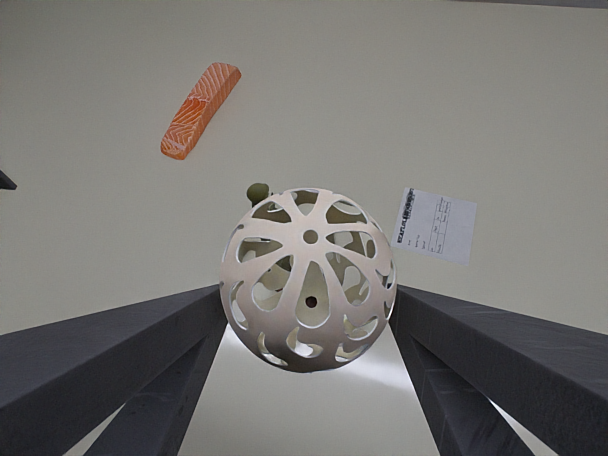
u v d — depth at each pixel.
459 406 0.071
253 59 0.594
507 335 0.055
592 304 0.365
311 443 0.331
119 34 0.662
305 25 0.623
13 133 0.564
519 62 0.534
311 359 0.075
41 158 0.533
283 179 0.474
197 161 0.502
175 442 0.072
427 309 0.076
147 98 0.573
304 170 0.477
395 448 0.323
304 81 0.558
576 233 0.401
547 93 0.501
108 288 0.423
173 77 0.591
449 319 0.067
